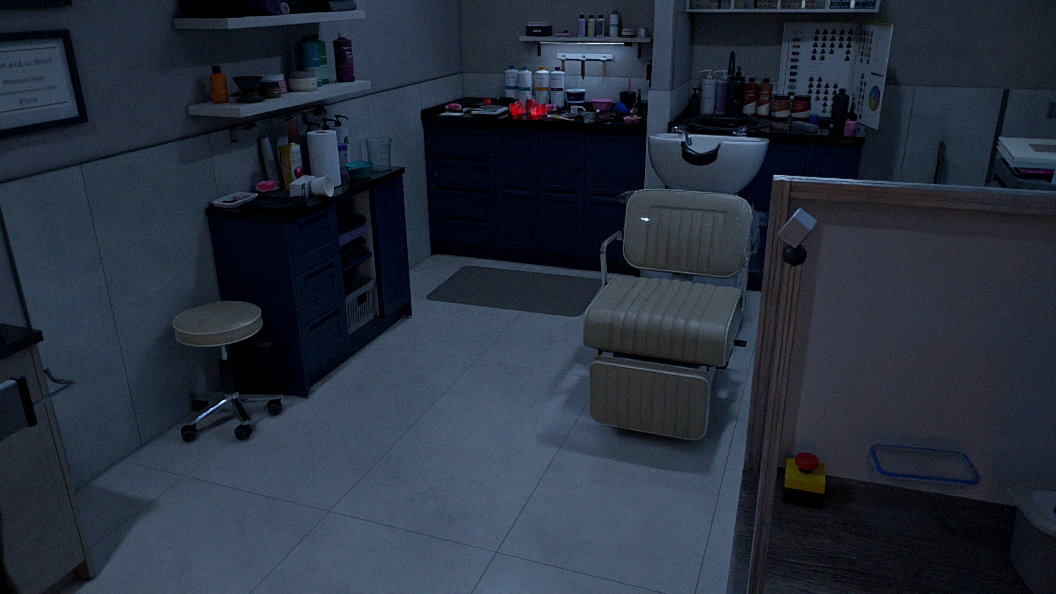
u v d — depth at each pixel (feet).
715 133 13.597
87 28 8.441
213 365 10.835
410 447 9.719
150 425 9.890
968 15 13.522
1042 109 13.589
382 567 7.715
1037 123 13.685
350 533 8.200
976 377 4.435
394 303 12.894
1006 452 4.528
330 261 11.021
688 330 9.091
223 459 9.514
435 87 15.994
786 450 4.959
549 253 15.867
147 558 7.872
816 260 4.490
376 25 13.734
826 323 4.598
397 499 8.736
